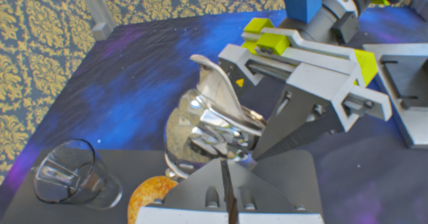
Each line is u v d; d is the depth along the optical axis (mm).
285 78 184
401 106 306
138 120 392
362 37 448
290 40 175
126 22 642
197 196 113
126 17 628
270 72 202
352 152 294
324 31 174
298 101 148
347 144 303
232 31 526
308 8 165
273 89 390
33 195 320
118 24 650
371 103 119
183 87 428
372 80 369
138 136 370
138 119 394
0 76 351
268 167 298
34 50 417
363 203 251
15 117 379
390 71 340
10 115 370
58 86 482
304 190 270
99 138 380
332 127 144
